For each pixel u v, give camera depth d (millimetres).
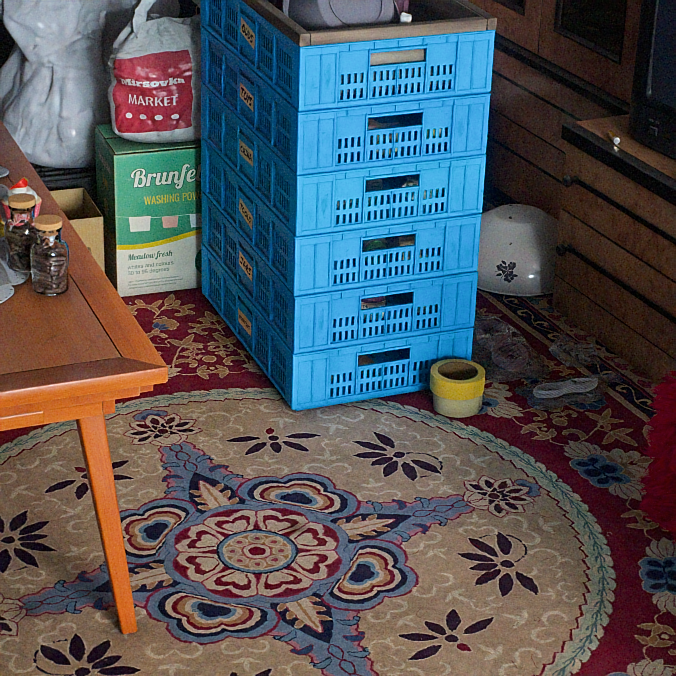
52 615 2930
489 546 3161
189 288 4110
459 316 3632
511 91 4469
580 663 2856
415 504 3282
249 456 3422
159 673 2798
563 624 2952
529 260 4112
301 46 3236
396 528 3205
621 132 3841
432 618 2956
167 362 3770
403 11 3564
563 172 4311
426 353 3644
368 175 3409
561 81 4223
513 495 3322
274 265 3567
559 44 4231
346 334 3599
